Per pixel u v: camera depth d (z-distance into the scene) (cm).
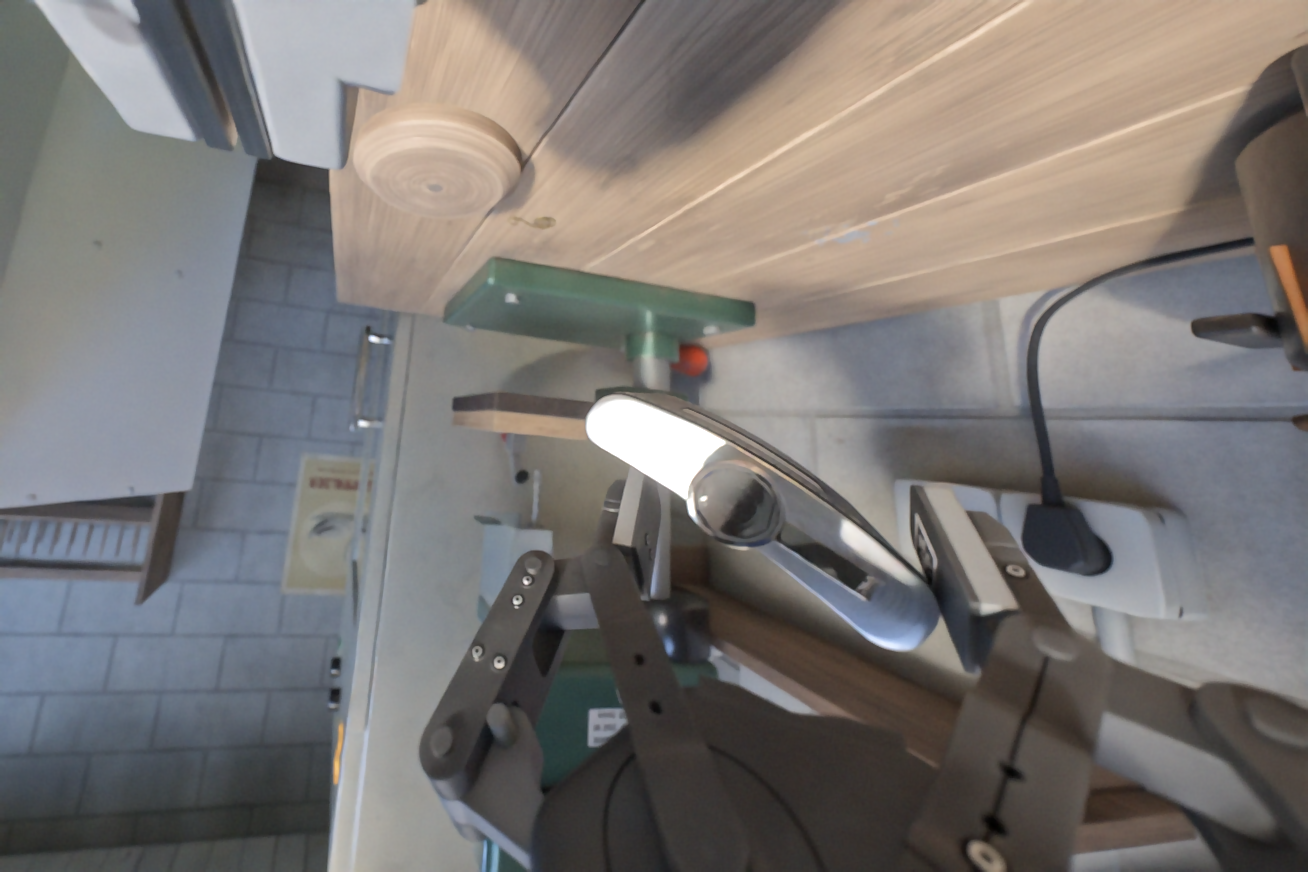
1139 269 36.1
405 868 67.4
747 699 8.8
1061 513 36.8
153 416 71.7
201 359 79.1
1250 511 33.0
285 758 177.2
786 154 28.1
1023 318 45.5
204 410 79.7
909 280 44.9
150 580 161.1
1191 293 36.5
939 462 50.3
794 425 67.0
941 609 10.6
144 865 156.2
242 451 192.7
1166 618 33.2
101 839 161.3
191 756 170.9
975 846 6.0
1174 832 32.6
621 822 7.8
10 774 159.0
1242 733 6.5
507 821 8.7
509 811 8.8
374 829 67.4
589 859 7.5
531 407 48.8
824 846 6.8
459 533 77.4
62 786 161.5
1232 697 6.8
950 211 32.5
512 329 68.9
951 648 47.4
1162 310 37.7
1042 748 6.6
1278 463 32.2
